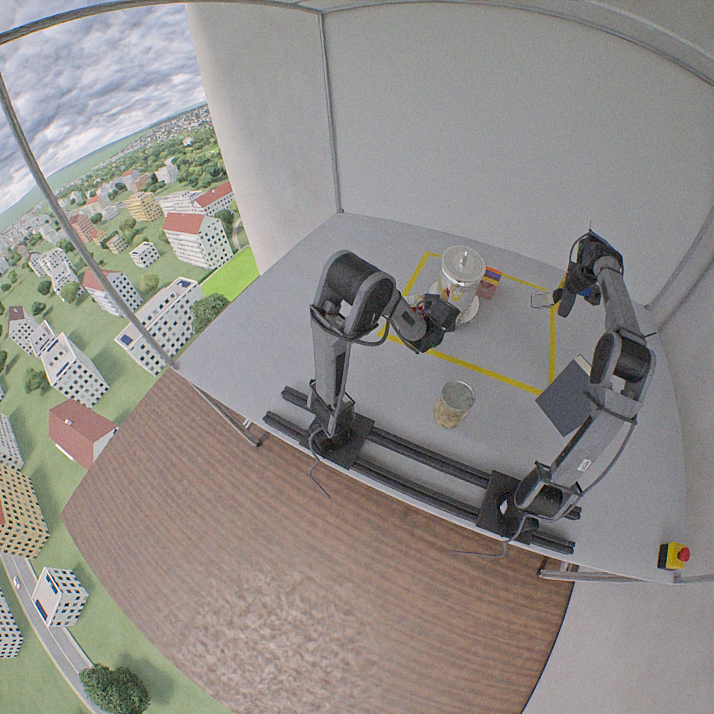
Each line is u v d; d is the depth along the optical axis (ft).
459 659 2.541
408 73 2.454
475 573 3.357
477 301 2.924
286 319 3.067
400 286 3.294
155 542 3.771
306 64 2.896
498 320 2.874
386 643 2.841
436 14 1.680
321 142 3.962
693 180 1.392
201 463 4.735
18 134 0.654
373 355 2.685
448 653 2.631
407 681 2.415
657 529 1.309
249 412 2.386
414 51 2.183
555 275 3.369
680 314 2.602
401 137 3.225
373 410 2.334
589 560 1.359
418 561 3.588
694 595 0.838
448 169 3.294
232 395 2.503
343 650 2.805
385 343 2.766
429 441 2.129
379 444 2.132
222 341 2.936
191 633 2.844
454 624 2.911
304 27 2.380
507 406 2.247
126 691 68.706
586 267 1.499
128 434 5.121
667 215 1.932
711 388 1.749
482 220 3.627
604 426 0.951
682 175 1.470
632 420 0.869
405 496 1.884
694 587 0.898
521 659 2.327
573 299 1.837
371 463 1.963
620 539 1.379
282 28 2.446
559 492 1.242
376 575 3.511
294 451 4.846
